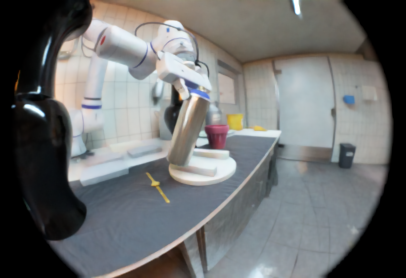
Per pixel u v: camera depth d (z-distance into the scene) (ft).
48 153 0.237
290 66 6.061
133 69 1.138
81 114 1.610
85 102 1.633
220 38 5.420
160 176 1.184
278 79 6.900
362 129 2.996
